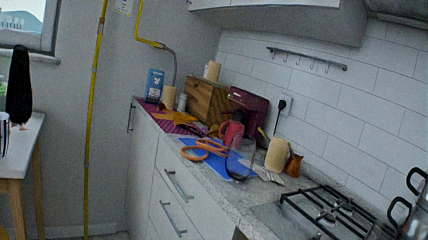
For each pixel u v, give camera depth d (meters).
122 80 1.261
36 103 0.964
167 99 1.253
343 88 0.855
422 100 0.589
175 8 1.320
